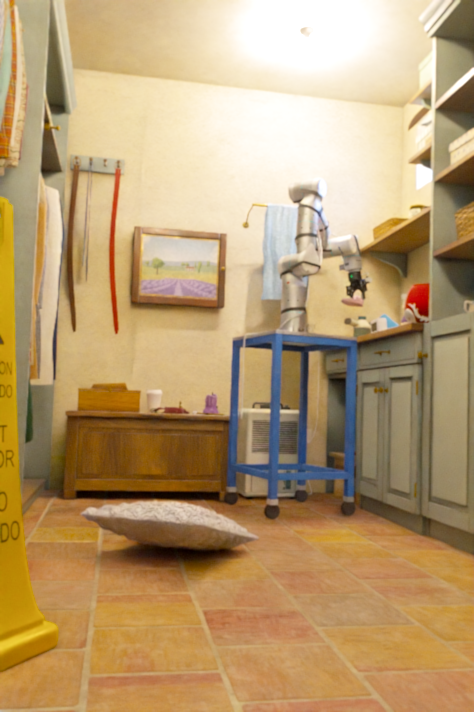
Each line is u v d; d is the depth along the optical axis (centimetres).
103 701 111.6
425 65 335.2
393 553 235.9
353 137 416.5
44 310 335.0
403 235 365.8
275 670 127.1
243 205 400.9
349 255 361.1
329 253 357.7
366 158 417.1
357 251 361.5
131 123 391.9
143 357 384.5
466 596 183.1
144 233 382.2
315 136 412.0
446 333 257.3
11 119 227.1
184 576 194.6
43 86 267.9
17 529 133.5
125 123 391.3
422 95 337.5
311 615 161.7
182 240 386.6
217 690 117.5
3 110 211.4
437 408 262.3
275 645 140.9
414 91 401.8
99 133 388.2
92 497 345.7
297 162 408.8
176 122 396.8
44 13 269.8
